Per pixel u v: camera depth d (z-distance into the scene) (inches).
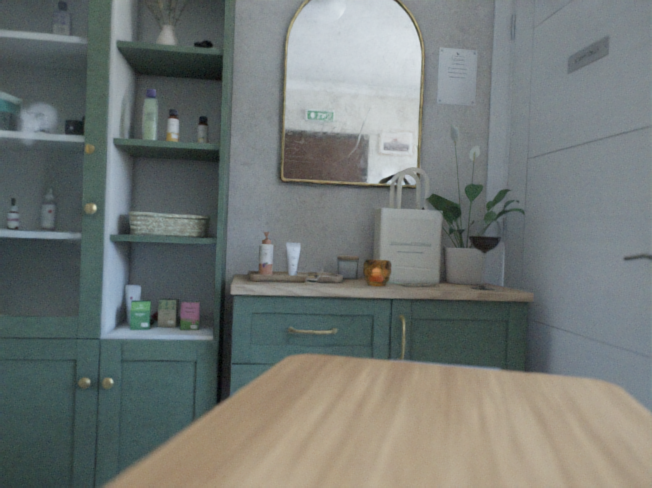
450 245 84.67
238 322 64.01
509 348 68.43
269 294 63.72
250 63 80.18
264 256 72.01
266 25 80.38
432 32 83.65
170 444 27.63
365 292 65.19
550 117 73.22
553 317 70.67
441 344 67.56
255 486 23.43
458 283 76.37
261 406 34.19
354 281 74.49
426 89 83.70
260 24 80.26
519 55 82.55
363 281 75.09
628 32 58.57
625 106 58.54
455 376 43.65
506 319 68.32
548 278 72.18
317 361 46.88
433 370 45.34
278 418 32.10
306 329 65.34
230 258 80.34
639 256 51.87
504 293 67.47
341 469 25.47
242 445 27.85
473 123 84.78
